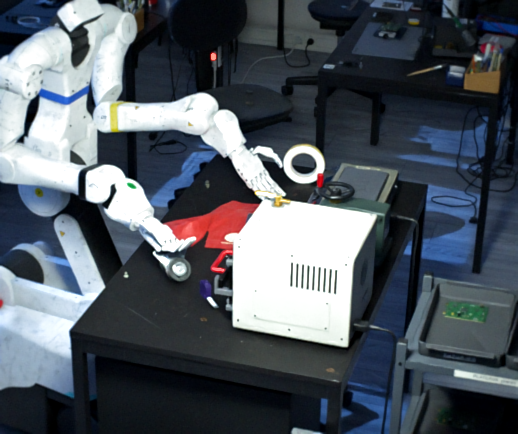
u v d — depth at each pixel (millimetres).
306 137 5943
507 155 5686
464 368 2665
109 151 5765
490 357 2642
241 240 2906
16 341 3686
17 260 3875
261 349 2944
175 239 3234
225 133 3510
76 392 3082
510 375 2642
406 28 5063
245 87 5215
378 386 4108
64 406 3702
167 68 6756
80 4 3368
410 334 2786
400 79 4564
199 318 3064
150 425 3119
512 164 5623
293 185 3745
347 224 2987
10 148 3403
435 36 4832
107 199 3260
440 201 5351
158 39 7073
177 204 3620
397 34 4991
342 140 5918
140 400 3094
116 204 3249
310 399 3188
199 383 3015
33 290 3765
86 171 3262
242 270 2931
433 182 5520
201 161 5680
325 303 2897
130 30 3641
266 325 2976
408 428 2970
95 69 3649
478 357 2667
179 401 3058
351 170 3651
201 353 2925
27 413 3735
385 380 4140
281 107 5031
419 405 3056
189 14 5024
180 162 5667
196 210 3587
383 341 4355
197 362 2930
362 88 4610
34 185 3370
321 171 3735
